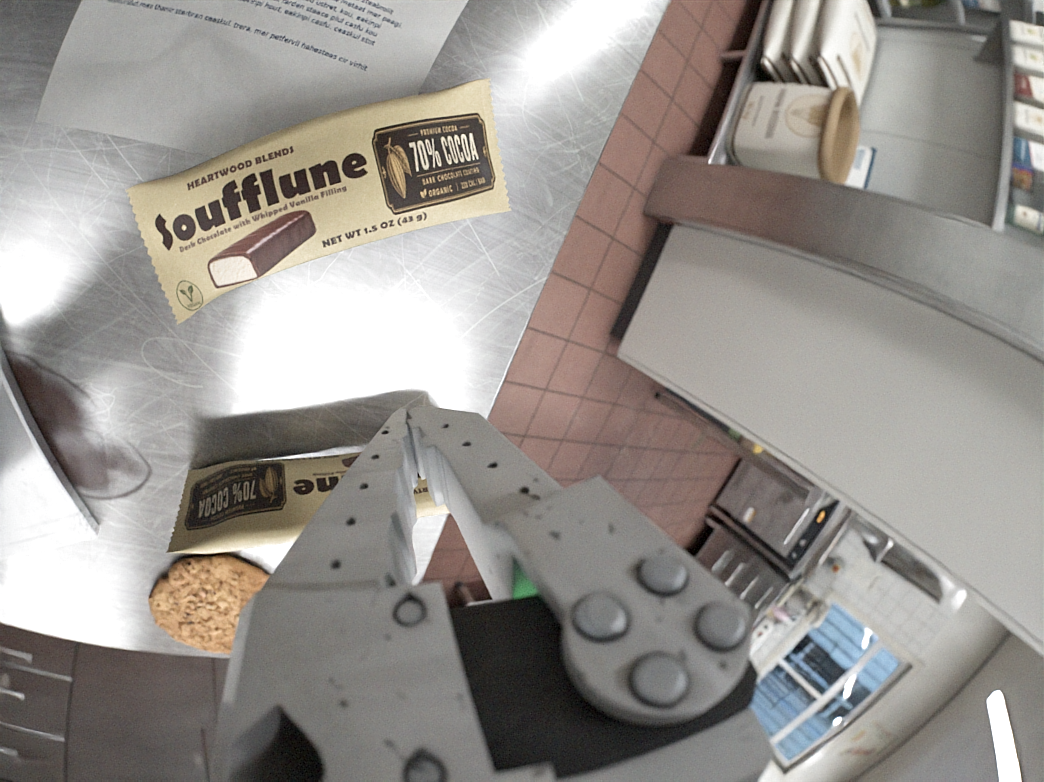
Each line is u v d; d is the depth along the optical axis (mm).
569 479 1816
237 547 132
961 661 1337
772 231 957
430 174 149
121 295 117
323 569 55
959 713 1046
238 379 162
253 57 106
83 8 50
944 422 605
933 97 790
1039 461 387
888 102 957
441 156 150
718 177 1117
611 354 1598
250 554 200
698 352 1214
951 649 1447
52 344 102
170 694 656
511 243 204
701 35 1125
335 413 196
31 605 113
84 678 493
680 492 2505
